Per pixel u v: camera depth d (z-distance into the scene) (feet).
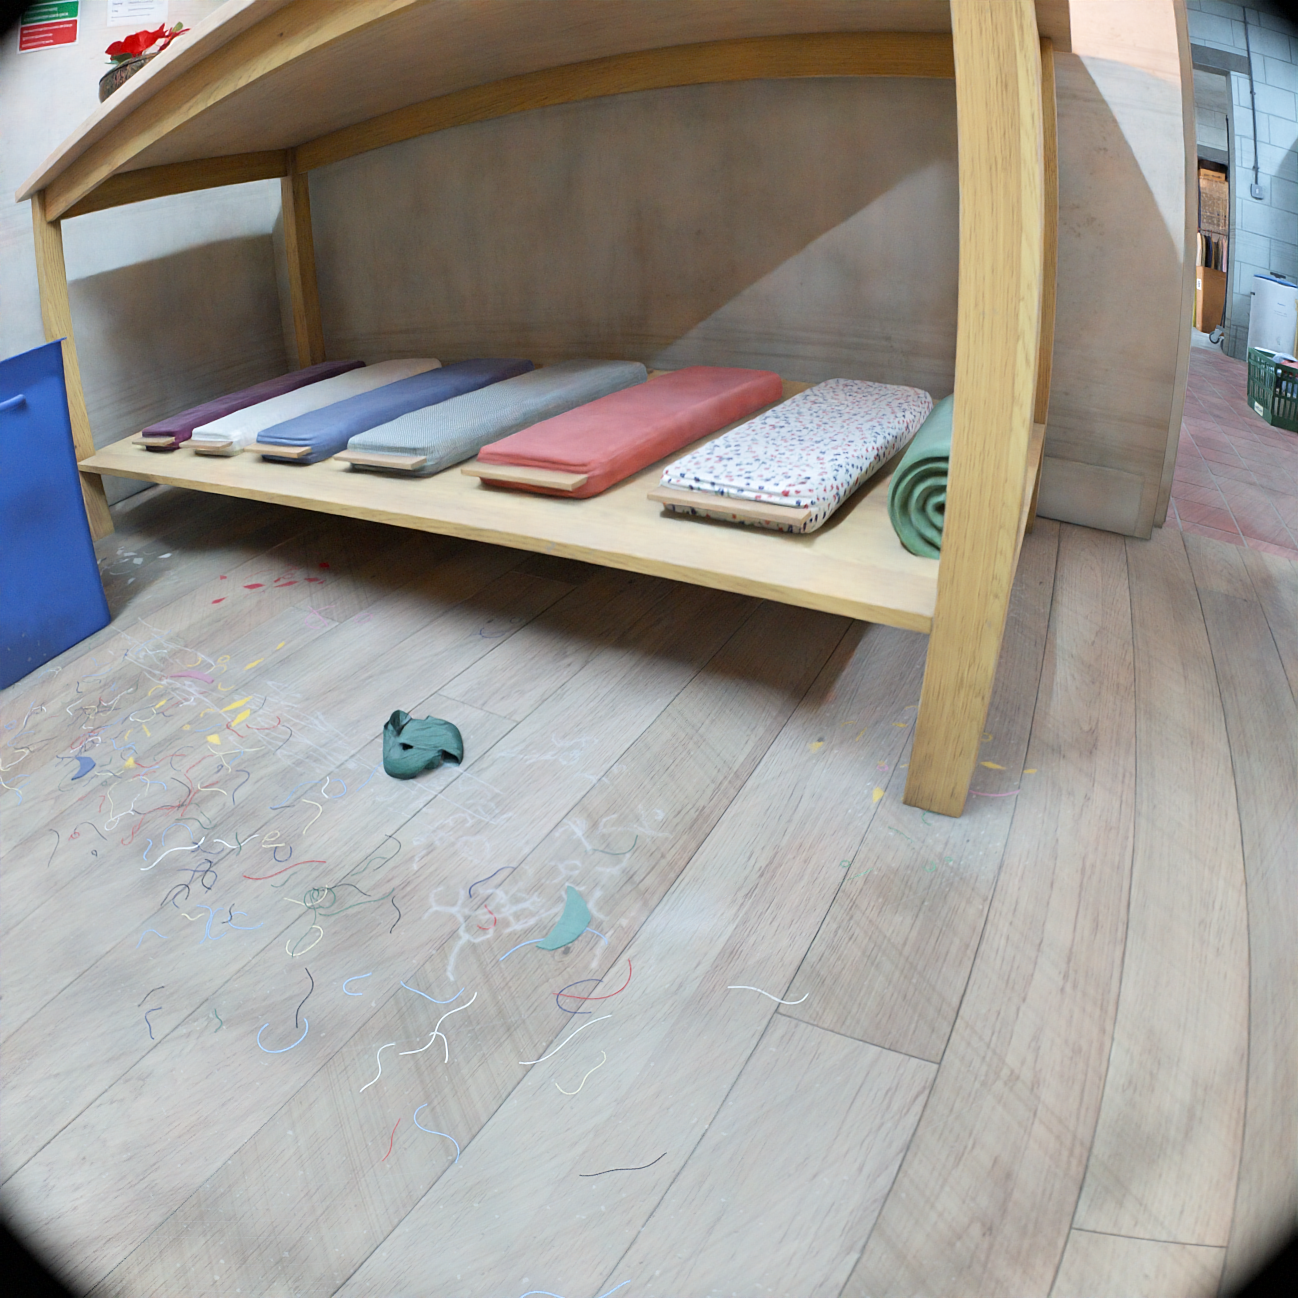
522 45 3.568
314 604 3.764
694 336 5.071
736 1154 1.395
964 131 1.416
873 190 4.028
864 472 2.836
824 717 2.776
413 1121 1.463
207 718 2.892
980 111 1.372
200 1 4.663
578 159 4.819
